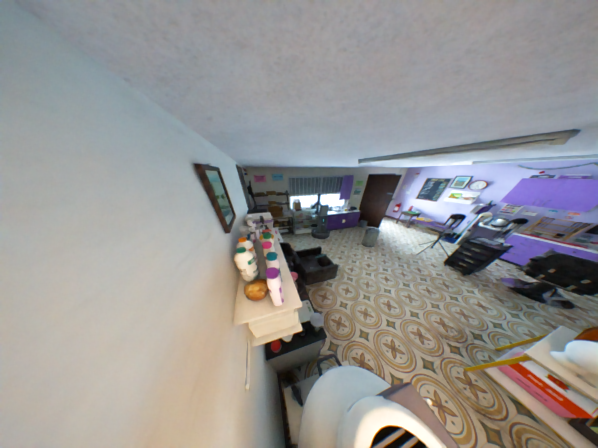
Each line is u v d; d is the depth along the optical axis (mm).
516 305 1769
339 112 327
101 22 128
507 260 2590
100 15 123
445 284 2113
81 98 145
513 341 1397
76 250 116
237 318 431
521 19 131
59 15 122
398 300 1861
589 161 1948
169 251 224
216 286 367
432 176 3697
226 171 855
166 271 208
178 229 259
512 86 235
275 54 165
